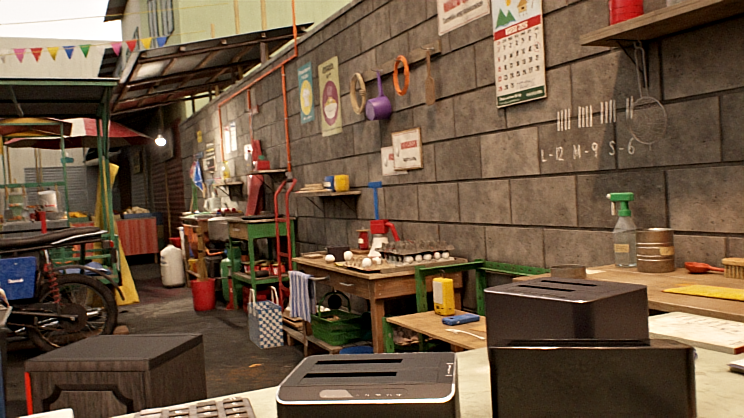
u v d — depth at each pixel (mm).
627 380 470
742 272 1728
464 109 3058
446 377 491
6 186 6294
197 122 8862
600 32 2028
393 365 533
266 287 5838
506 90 2740
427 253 3065
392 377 500
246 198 6784
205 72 7038
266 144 5993
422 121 3416
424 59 3353
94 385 2170
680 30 1976
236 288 6040
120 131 10427
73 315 4281
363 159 4112
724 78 1864
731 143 1859
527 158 2672
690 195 1992
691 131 1974
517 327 682
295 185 5334
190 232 6763
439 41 3193
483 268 2940
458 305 3101
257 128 6222
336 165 4517
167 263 7528
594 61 2305
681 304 1460
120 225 10391
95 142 11891
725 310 1372
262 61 6082
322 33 4577
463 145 3087
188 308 6109
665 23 1869
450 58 3135
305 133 5034
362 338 3613
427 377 494
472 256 3084
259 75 6040
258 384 3523
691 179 1985
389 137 3768
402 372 512
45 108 5140
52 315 4223
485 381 652
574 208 2448
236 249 6079
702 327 788
